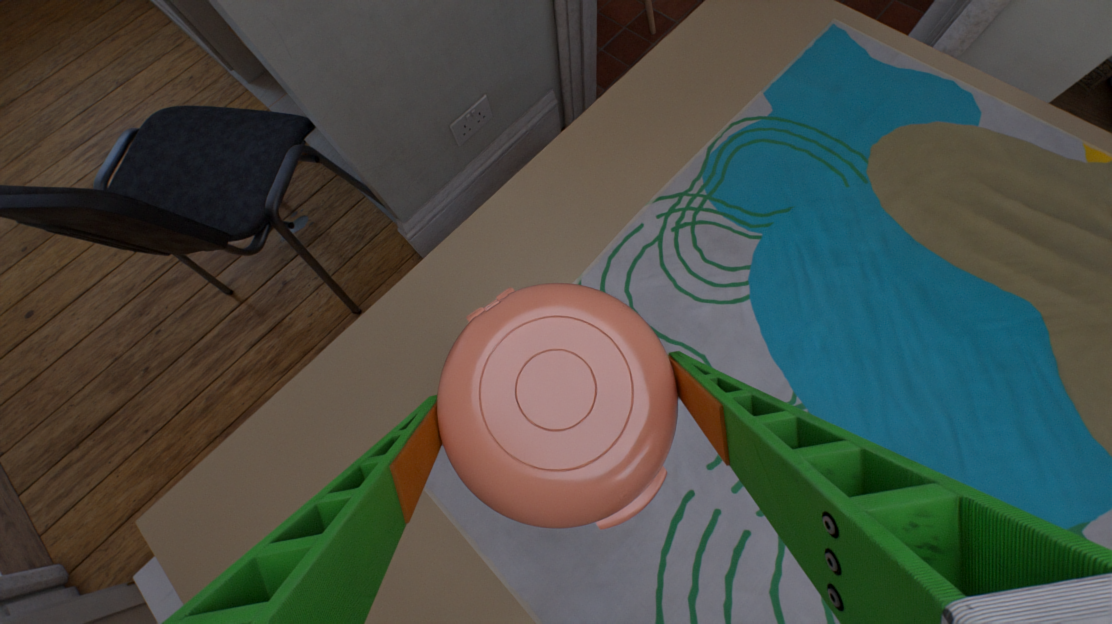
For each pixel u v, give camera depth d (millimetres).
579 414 130
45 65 2031
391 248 1571
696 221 582
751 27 686
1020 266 528
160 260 1630
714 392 110
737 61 666
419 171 1254
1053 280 520
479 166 1423
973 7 624
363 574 85
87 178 1787
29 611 932
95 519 1337
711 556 453
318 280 1551
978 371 493
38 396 1486
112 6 2135
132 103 1909
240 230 1077
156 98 1908
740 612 436
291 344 1478
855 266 544
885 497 63
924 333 511
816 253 554
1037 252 532
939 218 557
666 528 465
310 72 855
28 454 1421
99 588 1272
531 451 126
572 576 457
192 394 1446
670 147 624
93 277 1627
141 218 807
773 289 543
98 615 1000
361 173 1109
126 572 1281
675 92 656
